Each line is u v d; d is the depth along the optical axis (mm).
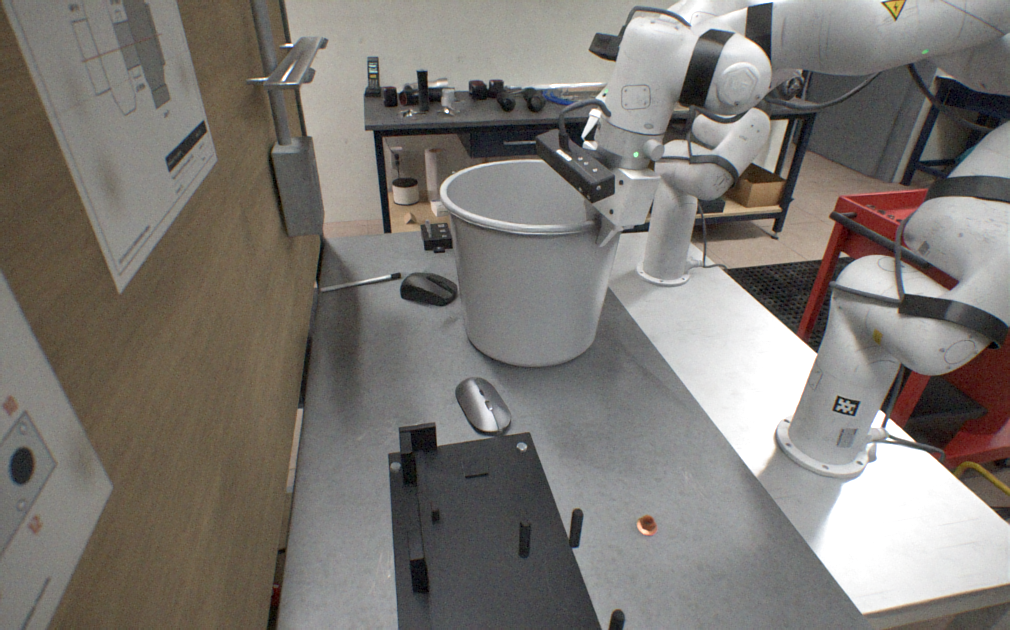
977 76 638
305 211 756
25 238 221
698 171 1077
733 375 989
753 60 538
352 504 616
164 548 314
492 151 2726
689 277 1285
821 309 2677
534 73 3330
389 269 1093
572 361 846
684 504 623
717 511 615
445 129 2619
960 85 3814
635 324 937
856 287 693
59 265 242
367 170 3407
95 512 249
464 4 3058
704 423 735
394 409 749
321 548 569
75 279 253
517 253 710
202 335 410
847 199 1582
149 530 298
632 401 770
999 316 585
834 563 677
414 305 979
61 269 243
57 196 246
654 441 705
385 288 1029
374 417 735
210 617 370
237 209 544
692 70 547
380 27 3026
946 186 643
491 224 689
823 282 1719
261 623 482
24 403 210
